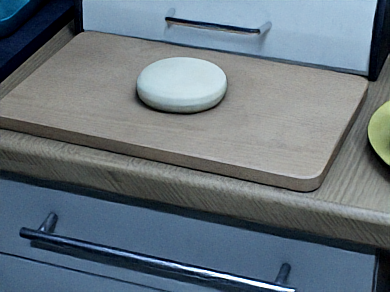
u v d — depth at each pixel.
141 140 0.966
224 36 1.146
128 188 0.971
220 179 0.937
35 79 1.079
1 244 1.136
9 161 1.010
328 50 1.108
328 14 1.096
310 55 1.118
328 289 0.999
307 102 1.027
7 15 1.264
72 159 0.980
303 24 1.108
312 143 0.957
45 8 1.289
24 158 1.000
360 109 1.044
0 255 1.146
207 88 1.002
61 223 1.085
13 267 1.149
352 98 1.033
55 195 1.066
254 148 0.950
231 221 0.998
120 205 1.040
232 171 0.934
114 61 1.114
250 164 0.926
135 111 1.015
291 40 1.119
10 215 1.107
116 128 0.986
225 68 1.096
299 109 1.015
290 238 0.983
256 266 1.017
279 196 0.915
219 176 0.942
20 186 1.078
